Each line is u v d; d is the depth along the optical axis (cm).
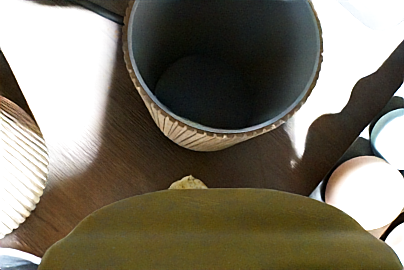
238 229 15.2
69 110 37.4
